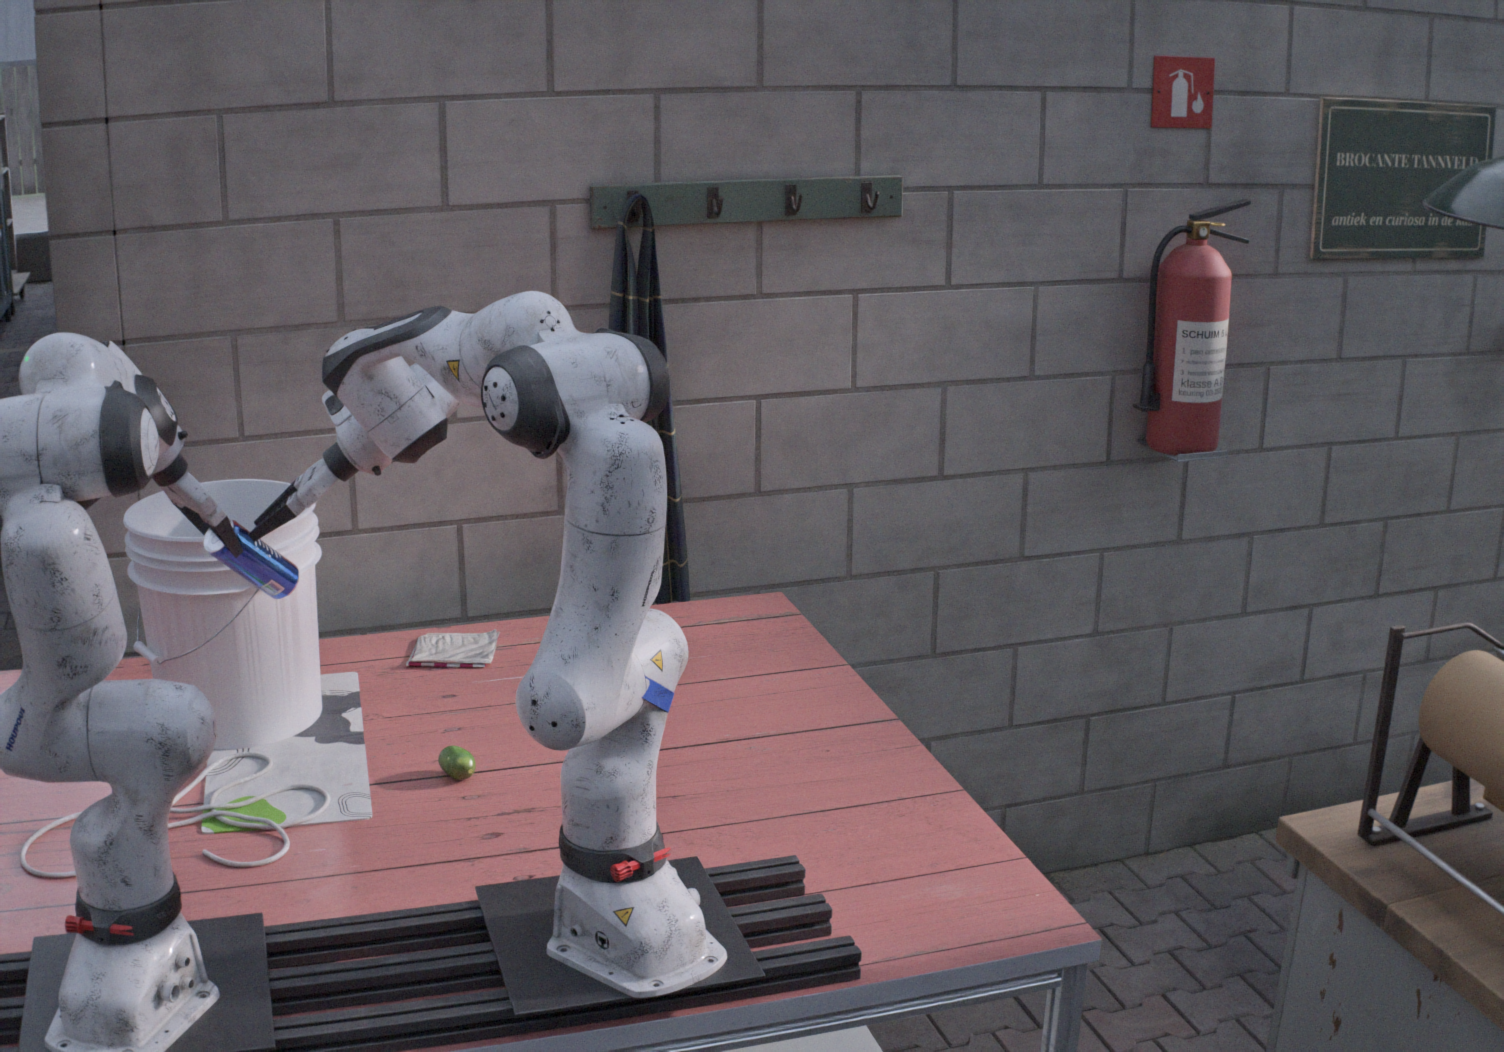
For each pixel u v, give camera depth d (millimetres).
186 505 2154
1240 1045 3229
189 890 2149
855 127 3172
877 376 3354
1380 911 2021
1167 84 3332
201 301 2905
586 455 1755
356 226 2949
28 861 2203
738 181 3117
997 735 3725
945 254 3312
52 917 2068
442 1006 1853
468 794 2429
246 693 2523
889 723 2667
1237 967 3499
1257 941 3595
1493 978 1835
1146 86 3324
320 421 3044
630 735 1908
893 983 1982
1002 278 3366
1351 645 3969
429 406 2099
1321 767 4069
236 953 1928
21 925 2045
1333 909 2153
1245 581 3805
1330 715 4020
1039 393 3477
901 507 3466
